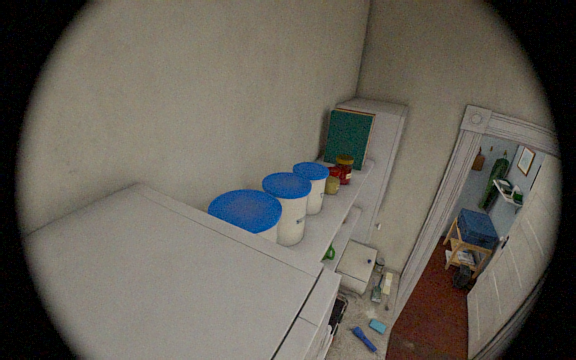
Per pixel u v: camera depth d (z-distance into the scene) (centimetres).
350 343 129.9
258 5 46.6
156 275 20.5
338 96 113.6
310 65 76.8
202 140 44.7
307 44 70.8
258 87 55.5
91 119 26.6
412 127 137.6
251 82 52.6
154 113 34.3
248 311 18.4
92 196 29.2
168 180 40.2
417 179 147.8
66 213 26.5
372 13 122.9
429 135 134.7
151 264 21.5
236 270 21.9
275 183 55.2
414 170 146.6
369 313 147.9
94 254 21.6
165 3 29.9
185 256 22.9
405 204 157.9
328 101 102.6
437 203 145.5
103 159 29.3
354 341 131.1
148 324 16.4
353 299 157.1
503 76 105.1
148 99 32.7
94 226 25.2
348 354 124.2
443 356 201.5
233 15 41.7
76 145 25.8
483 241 269.2
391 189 158.5
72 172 26.1
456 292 271.4
